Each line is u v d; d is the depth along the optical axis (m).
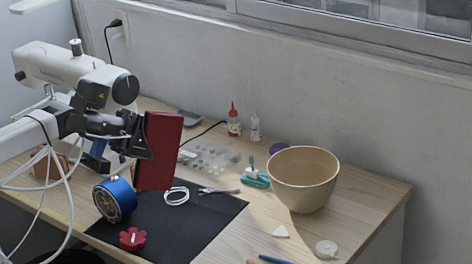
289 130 2.048
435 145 1.749
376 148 1.873
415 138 1.777
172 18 2.128
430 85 1.679
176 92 2.297
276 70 1.973
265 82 2.021
